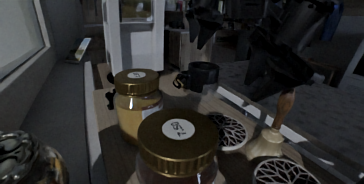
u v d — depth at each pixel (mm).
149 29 563
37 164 97
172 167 95
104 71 699
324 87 576
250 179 259
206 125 124
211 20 328
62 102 403
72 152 259
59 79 542
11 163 88
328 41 2725
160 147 101
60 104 394
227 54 4760
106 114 293
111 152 213
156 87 207
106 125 264
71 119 342
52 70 625
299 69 170
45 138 280
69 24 730
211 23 356
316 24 170
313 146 310
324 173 266
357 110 417
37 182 90
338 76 2692
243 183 252
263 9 171
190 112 139
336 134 313
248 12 177
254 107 443
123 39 532
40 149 109
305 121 356
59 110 369
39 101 398
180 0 4865
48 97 421
